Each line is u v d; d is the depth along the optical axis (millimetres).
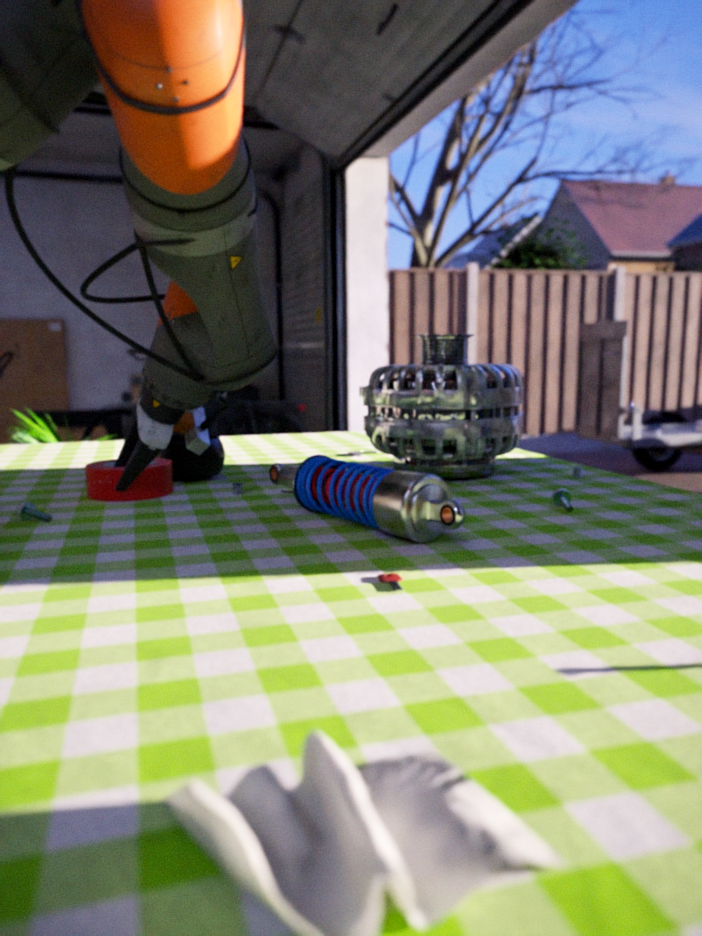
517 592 673
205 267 804
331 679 498
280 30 3174
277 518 980
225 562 777
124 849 332
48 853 331
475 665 519
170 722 443
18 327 5786
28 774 392
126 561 785
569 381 7559
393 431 1180
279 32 3194
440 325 7091
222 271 816
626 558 781
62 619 617
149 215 751
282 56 3426
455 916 292
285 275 6043
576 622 599
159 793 373
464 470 1238
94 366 6041
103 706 465
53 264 5851
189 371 953
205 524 950
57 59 647
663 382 7886
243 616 618
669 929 286
